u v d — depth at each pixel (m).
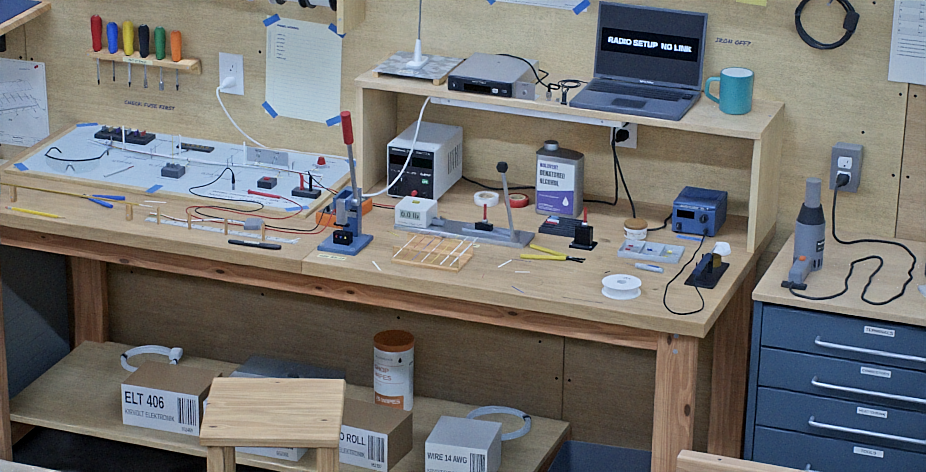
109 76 6.754
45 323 6.934
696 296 5.749
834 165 6.047
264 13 6.514
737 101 5.974
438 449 6.153
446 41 6.356
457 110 6.416
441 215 6.207
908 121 5.997
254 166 6.455
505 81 6.077
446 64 6.272
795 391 5.849
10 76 6.867
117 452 6.919
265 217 6.173
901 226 6.101
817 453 5.878
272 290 6.818
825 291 5.788
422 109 6.181
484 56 6.260
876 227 6.124
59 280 6.975
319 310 6.788
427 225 6.092
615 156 6.183
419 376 6.751
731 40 6.080
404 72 6.205
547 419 6.553
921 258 5.987
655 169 6.279
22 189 6.336
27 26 6.789
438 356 6.707
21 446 6.944
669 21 6.088
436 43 6.368
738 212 6.241
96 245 6.214
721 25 6.076
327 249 5.967
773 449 5.915
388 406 6.556
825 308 5.726
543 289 5.775
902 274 5.891
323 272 5.912
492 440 6.170
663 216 6.223
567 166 6.140
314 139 6.598
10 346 6.761
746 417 5.913
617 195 6.221
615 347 6.505
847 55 5.989
